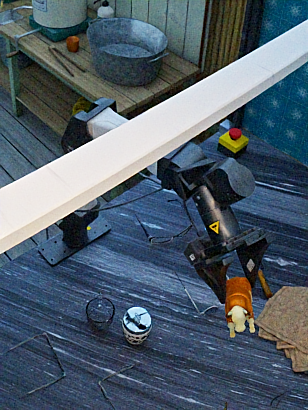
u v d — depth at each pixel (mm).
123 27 2507
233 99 399
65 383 955
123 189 2564
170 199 1394
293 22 1353
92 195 330
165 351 1006
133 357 999
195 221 1319
